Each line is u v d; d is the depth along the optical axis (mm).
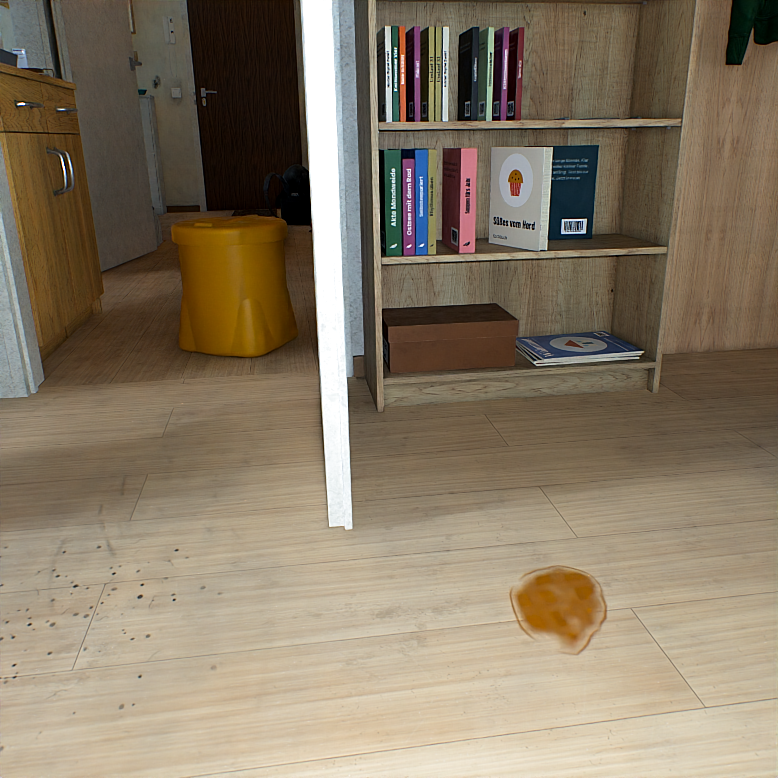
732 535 1207
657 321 1823
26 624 1010
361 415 1753
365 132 1656
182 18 6272
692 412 1740
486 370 1796
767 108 1999
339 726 827
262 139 6676
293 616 1018
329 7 961
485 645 955
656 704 852
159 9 6236
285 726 828
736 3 1796
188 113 6537
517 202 1740
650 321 1858
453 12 1752
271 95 6566
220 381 2015
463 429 1660
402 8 1732
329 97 997
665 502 1318
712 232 2094
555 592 1062
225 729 825
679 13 1638
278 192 6851
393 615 1017
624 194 1955
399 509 1307
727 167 2037
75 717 845
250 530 1244
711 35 1911
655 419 1701
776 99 1994
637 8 1813
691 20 1593
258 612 1028
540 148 1642
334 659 933
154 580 1107
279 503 1335
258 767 774
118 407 1829
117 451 1570
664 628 982
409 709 850
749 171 2050
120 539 1222
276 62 6483
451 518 1274
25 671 920
